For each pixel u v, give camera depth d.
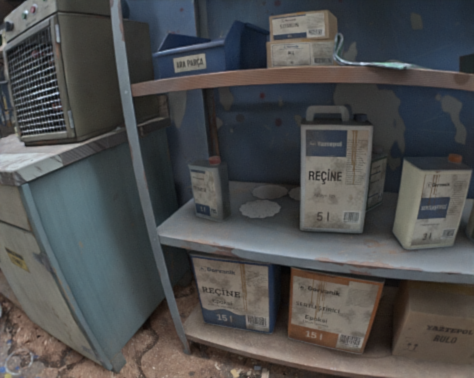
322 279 0.753
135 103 0.965
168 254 1.228
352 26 0.797
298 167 1.066
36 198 0.621
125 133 0.899
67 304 0.717
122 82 0.625
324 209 0.713
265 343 0.900
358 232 0.713
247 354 0.879
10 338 1.017
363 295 0.716
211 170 0.778
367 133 0.609
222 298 0.922
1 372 0.828
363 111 0.897
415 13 0.701
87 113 0.768
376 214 0.799
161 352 1.026
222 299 0.924
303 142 0.661
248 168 1.145
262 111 1.029
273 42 0.543
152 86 0.605
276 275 0.924
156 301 1.153
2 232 0.734
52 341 1.032
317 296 0.784
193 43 0.772
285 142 1.046
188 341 1.079
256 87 1.000
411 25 0.723
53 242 0.676
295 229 0.764
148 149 1.047
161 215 1.162
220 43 0.556
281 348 0.873
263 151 1.092
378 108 0.874
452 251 0.584
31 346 0.990
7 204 0.635
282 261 0.668
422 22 0.705
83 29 0.693
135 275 1.019
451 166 0.548
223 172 0.799
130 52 0.899
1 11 1.145
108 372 0.909
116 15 0.557
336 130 0.627
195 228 0.810
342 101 0.910
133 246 1.003
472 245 0.590
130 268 0.990
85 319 0.781
